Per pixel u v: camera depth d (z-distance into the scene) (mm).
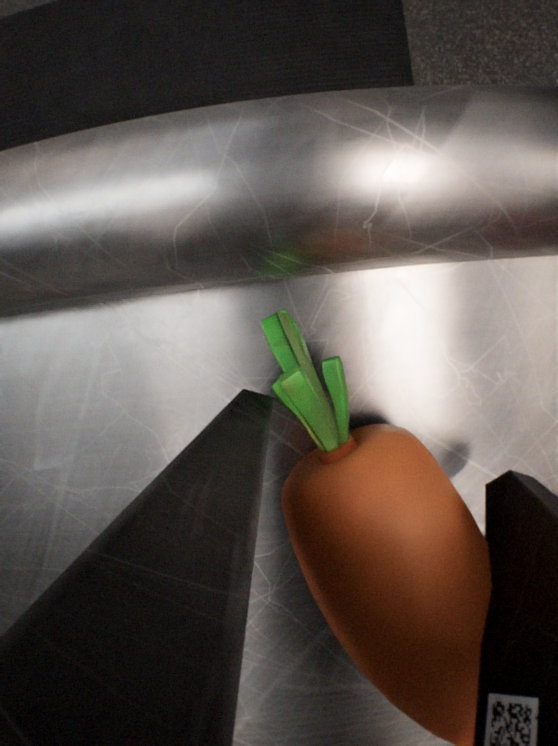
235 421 73
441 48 844
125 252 81
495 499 97
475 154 73
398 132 74
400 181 76
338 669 133
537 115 73
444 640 81
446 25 832
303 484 91
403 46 843
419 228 81
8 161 80
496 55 842
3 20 835
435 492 86
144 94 874
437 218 79
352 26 835
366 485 83
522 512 86
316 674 133
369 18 832
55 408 117
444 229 81
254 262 86
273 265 87
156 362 114
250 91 870
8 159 80
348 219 79
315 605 128
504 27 827
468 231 82
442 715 86
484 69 850
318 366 113
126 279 87
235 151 75
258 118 76
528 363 112
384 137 74
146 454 119
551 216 79
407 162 74
